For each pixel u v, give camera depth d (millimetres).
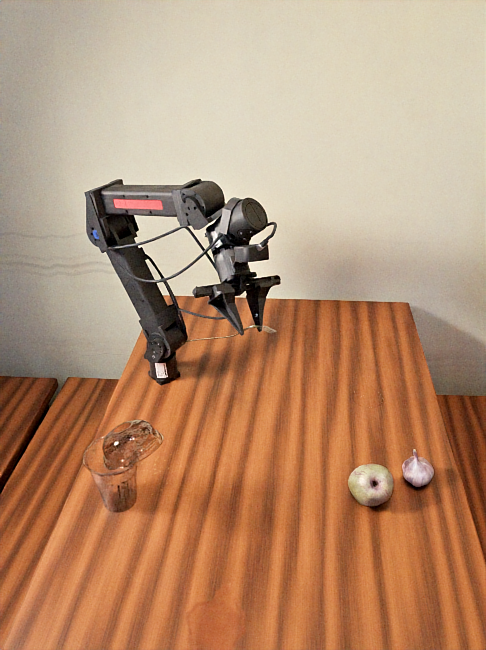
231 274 1022
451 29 1283
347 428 1177
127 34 1349
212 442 1149
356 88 1366
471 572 890
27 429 1633
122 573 901
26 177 1553
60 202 1582
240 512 1000
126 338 1795
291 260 1611
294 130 1430
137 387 1303
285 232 1570
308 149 1451
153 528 974
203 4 1303
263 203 1534
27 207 1598
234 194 1528
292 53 1340
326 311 1573
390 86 1357
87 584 885
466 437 1573
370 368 1349
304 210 1533
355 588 872
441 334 1689
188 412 1227
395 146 1427
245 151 1467
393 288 1627
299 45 1329
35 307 1766
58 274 1699
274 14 1301
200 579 890
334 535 956
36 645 802
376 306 1591
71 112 1454
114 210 1145
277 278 1087
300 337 1466
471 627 814
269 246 1595
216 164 1491
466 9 1260
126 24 1338
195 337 1474
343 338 1459
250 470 1083
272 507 1008
